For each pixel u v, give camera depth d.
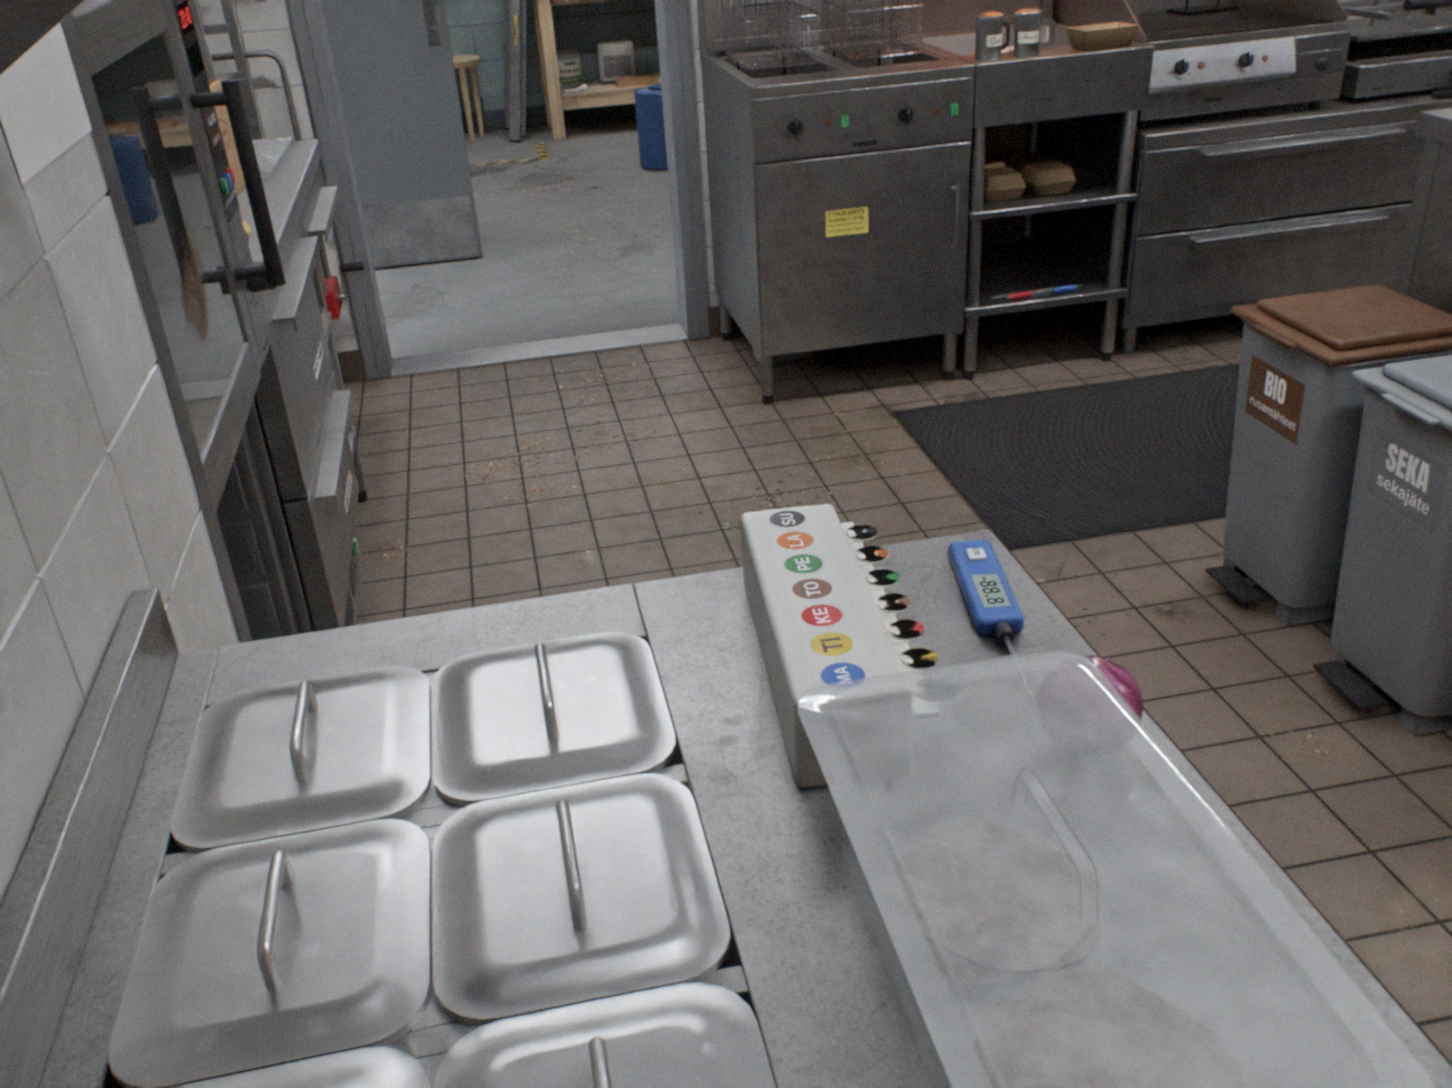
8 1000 0.624
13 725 0.733
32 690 0.766
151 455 1.089
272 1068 0.637
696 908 0.712
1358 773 2.138
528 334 4.390
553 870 0.741
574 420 3.691
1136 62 3.399
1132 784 0.792
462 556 3.003
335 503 2.128
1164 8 4.014
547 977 0.673
